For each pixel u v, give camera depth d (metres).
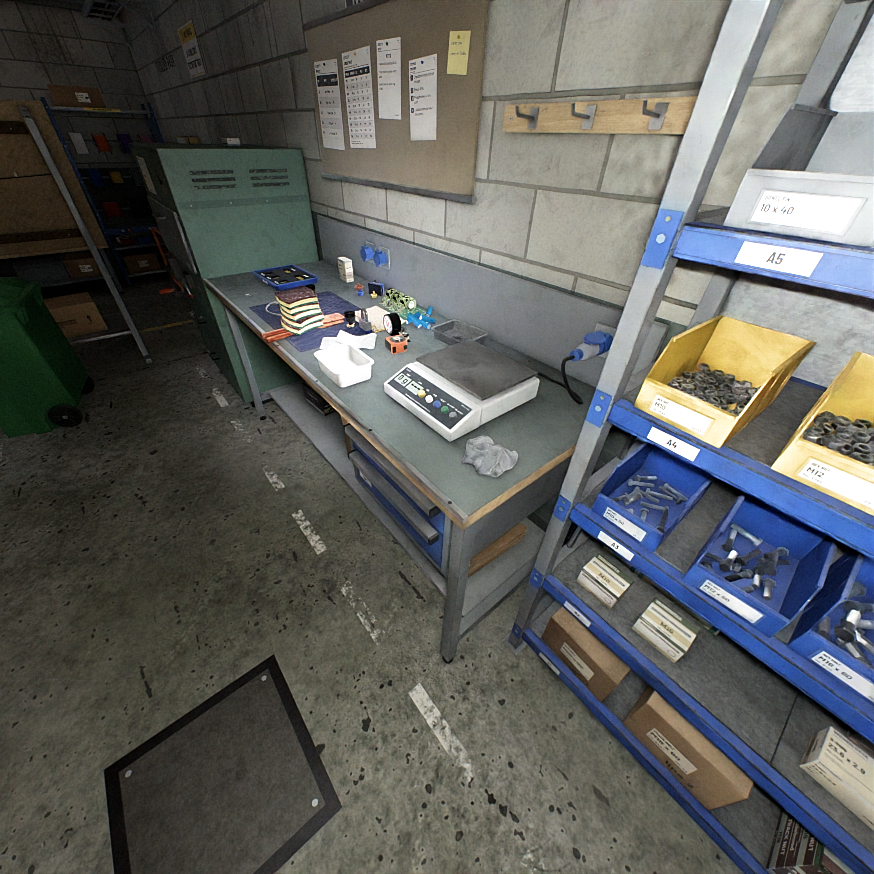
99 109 3.754
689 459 0.638
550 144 1.019
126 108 4.150
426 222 1.504
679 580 0.752
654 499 0.888
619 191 0.934
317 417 2.237
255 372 2.482
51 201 2.568
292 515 1.885
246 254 2.109
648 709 1.002
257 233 2.091
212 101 2.749
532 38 0.955
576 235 1.059
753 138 0.723
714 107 0.452
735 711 0.850
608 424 0.758
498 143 1.136
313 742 1.182
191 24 2.510
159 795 1.080
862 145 0.528
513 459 0.888
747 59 0.419
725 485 0.962
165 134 4.156
